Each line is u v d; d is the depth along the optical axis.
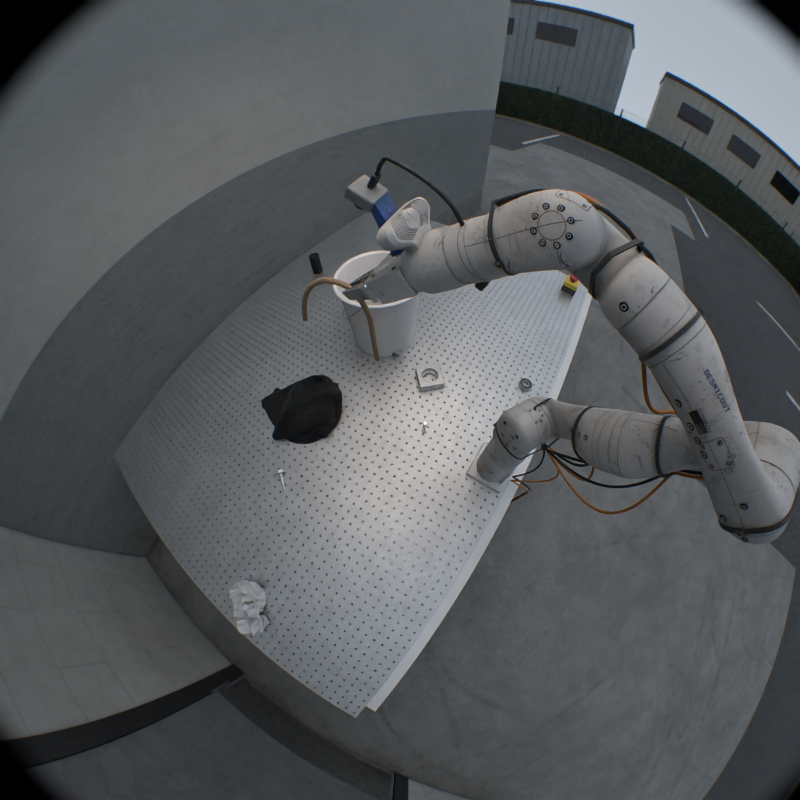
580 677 1.066
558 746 0.855
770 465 0.134
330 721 0.955
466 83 1.344
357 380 0.945
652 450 0.283
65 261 0.392
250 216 0.995
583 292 1.206
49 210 0.241
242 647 1.099
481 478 0.798
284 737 0.744
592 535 1.436
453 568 0.707
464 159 2.080
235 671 0.993
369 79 0.875
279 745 0.675
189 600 1.171
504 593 1.311
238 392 0.916
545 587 1.319
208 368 0.962
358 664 0.581
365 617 0.642
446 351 1.006
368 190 0.252
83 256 0.449
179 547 0.672
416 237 0.282
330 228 1.461
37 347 0.405
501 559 1.391
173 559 1.265
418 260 0.291
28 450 0.441
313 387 0.866
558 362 1.009
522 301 1.142
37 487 0.494
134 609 0.801
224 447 0.827
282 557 0.697
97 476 0.816
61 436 0.595
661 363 0.185
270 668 1.066
